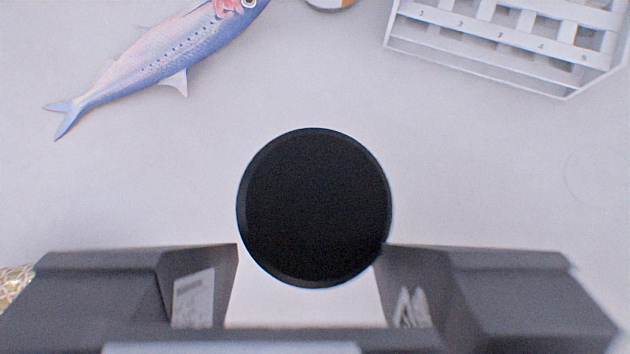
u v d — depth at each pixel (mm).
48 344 58
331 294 303
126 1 371
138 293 72
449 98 327
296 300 304
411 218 310
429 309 91
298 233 140
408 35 314
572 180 306
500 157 314
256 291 308
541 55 302
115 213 330
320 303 302
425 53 333
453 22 279
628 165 305
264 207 139
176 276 88
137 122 345
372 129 327
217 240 318
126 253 79
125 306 69
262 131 334
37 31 372
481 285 73
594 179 305
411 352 59
